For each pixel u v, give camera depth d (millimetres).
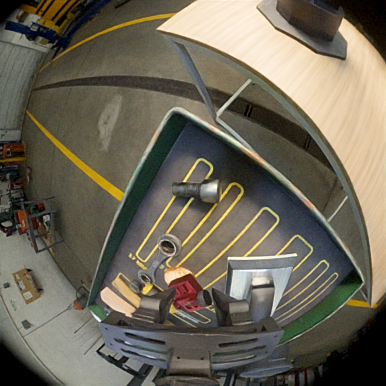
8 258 1651
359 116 82
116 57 1226
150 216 240
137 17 1053
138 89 1158
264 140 865
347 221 616
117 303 306
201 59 921
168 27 178
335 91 98
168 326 78
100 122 1371
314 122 129
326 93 108
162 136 171
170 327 77
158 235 240
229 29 142
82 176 1586
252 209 181
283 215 166
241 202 186
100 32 1330
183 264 230
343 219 638
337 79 88
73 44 1714
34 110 2748
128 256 277
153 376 1087
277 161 849
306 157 759
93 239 1676
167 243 235
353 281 80
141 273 249
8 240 2084
